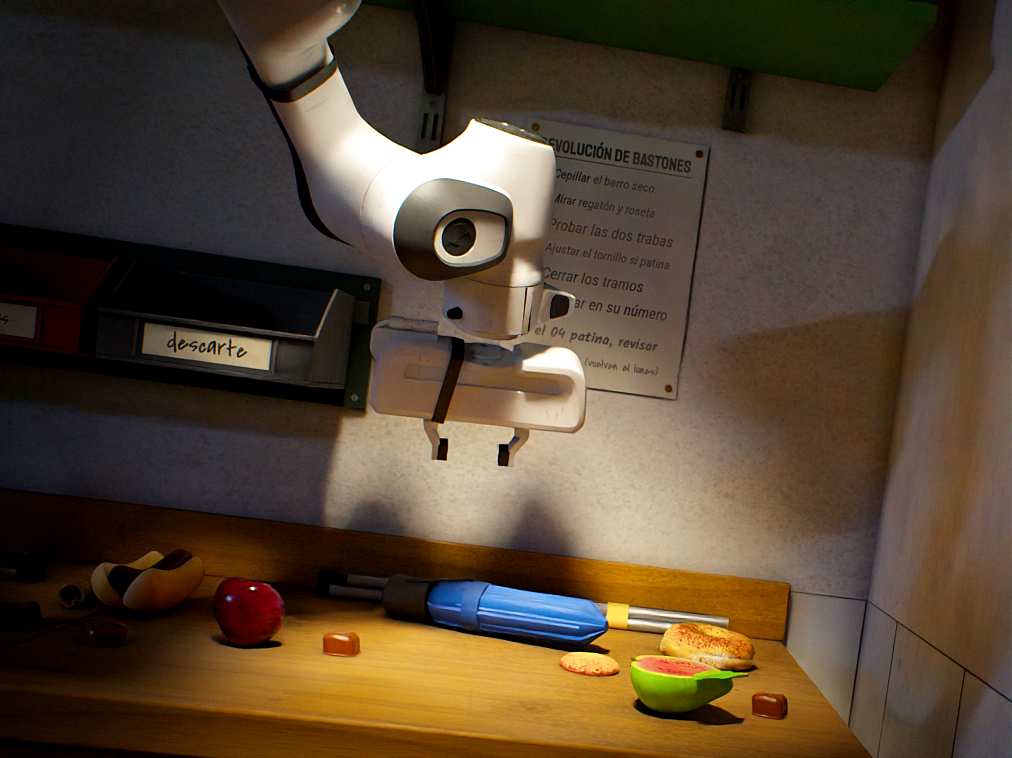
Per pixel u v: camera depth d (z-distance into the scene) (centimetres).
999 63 121.8
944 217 135.2
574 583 141.8
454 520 141.6
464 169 99.6
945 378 126.6
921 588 125.5
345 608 128.7
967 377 118.9
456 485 141.3
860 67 133.0
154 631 106.1
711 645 122.0
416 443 140.4
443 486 141.1
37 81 132.6
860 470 146.7
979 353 116.1
